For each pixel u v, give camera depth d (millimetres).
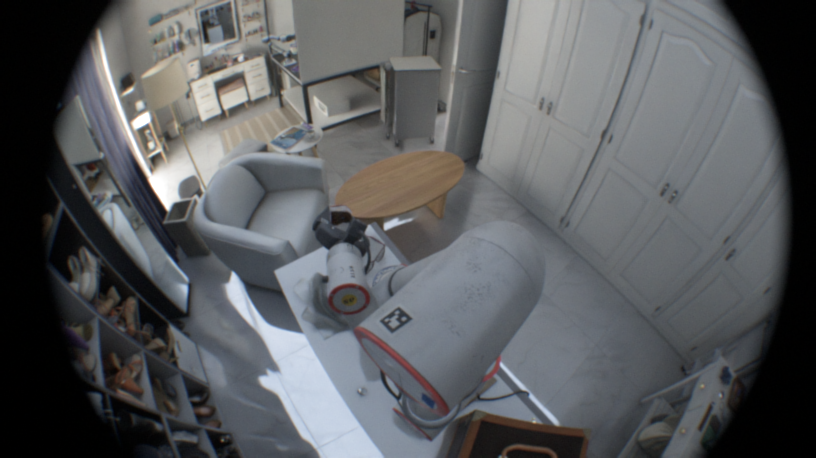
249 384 1472
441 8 2994
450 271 264
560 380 1600
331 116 3147
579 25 1446
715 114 952
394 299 260
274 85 4137
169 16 2250
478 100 2584
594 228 2068
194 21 2654
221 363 1526
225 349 1600
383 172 2209
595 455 1200
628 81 1384
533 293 273
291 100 3453
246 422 1295
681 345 1559
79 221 825
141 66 2459
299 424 1356
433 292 248
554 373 1637
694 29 831
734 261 1072
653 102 1289
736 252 1047
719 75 824
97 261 779
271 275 1657
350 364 778
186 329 1632
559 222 2358
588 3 1297
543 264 300
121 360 769
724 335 1186
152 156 2942
